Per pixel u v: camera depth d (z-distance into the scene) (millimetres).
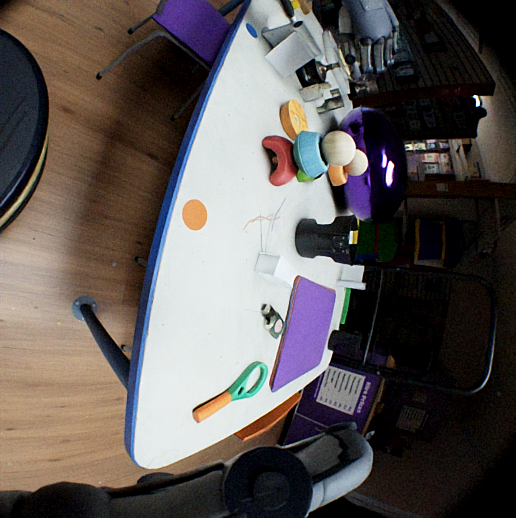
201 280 221
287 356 382
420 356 2797
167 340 195
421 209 1838
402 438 1819
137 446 169
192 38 426
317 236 332
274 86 292
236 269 260
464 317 2567
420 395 2090
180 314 204
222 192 231
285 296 362
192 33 424
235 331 270
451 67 1127
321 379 1937
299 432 1890
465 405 2087
